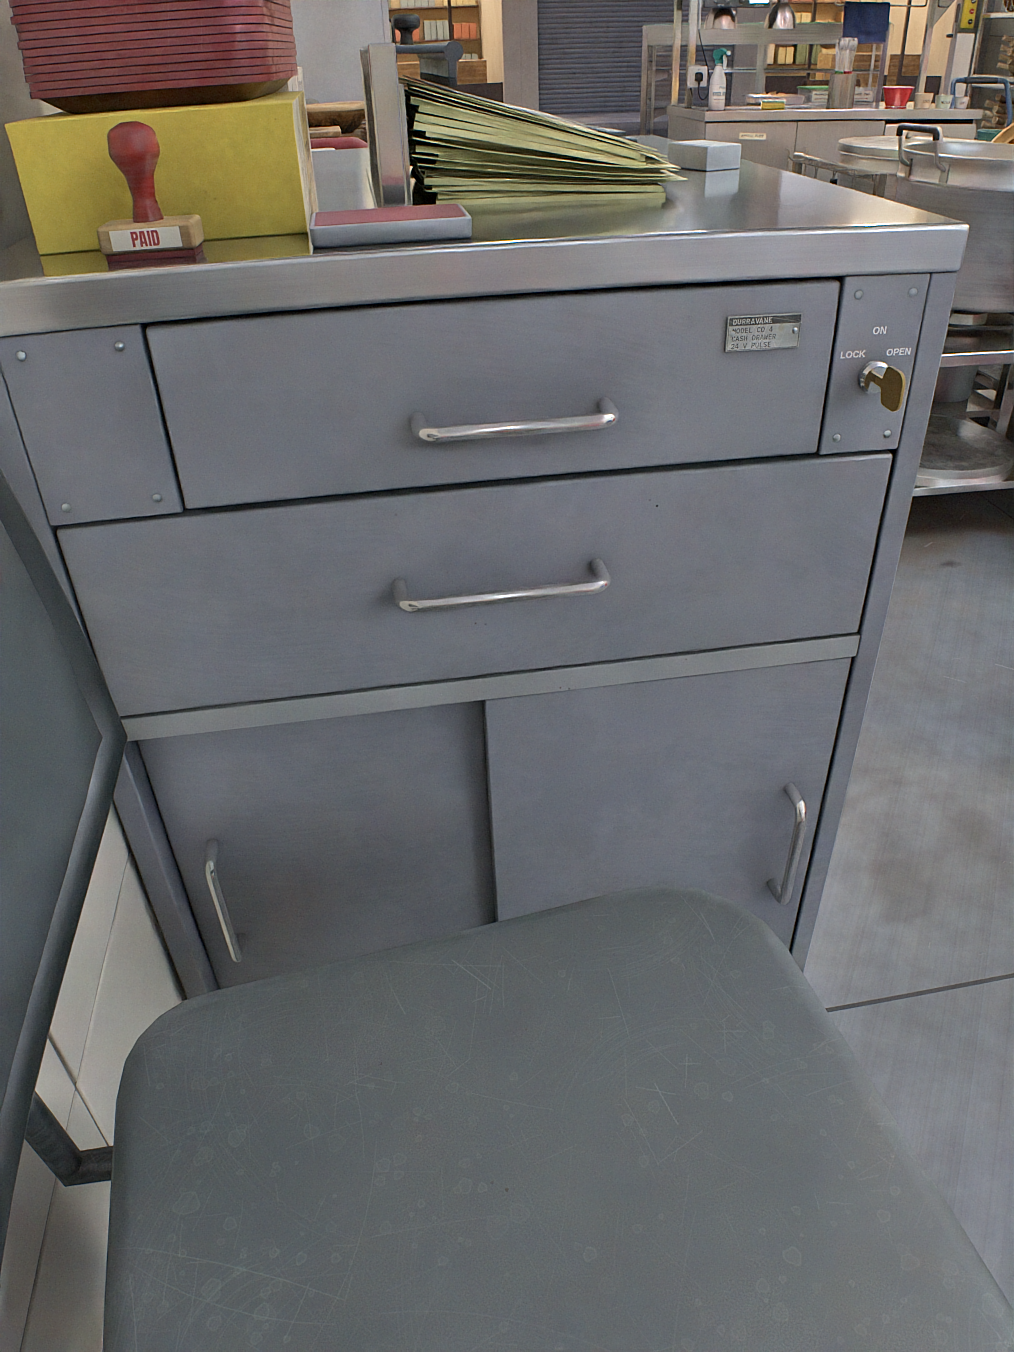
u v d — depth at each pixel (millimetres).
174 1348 347
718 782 811
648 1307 357
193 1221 388
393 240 544
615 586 682
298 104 616
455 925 897
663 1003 474
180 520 603
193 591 632
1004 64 5884
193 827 780
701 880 879
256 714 695
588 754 770
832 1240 375
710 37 4897
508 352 575
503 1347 347
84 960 630
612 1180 400
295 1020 472
